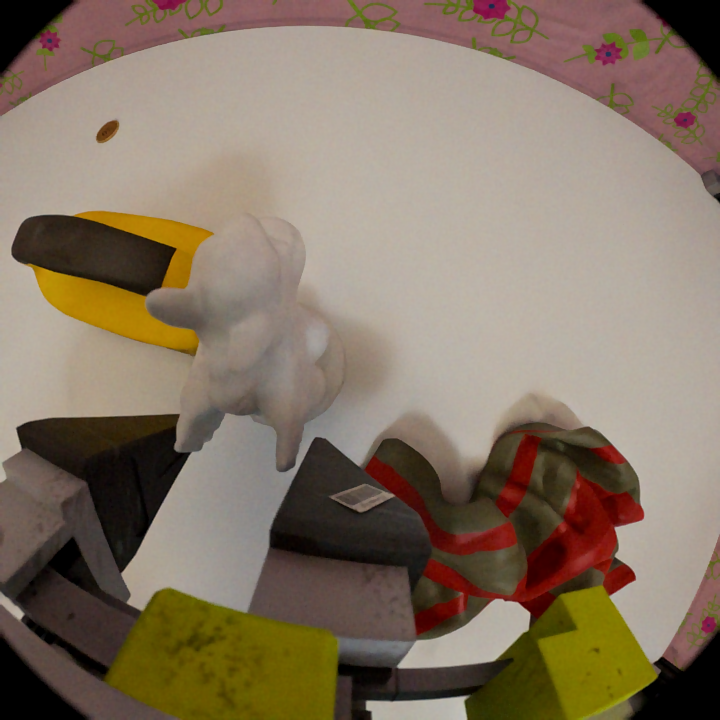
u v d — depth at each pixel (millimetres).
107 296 124
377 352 175
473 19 162
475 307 181
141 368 162
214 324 56
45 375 154
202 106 173
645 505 190
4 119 149
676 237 209
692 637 160
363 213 178
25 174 155
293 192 175
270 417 77
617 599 184
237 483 164
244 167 173
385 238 178
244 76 177
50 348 155
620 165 205
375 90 185
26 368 152
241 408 71
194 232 132
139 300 126
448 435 176
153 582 154
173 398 163
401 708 162
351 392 173
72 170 161
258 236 52
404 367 176
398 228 180
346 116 181
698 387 203
